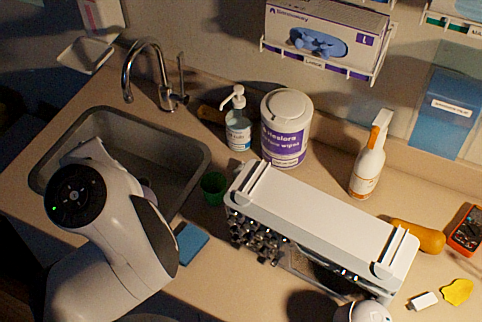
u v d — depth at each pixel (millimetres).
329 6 1007
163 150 1456
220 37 1282
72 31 1558
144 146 1488
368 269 926
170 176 1486
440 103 928
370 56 999
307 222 985
